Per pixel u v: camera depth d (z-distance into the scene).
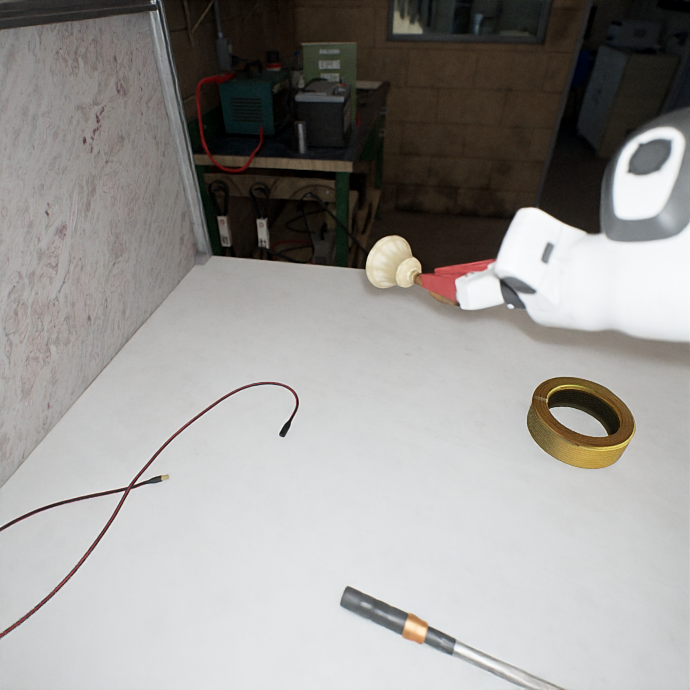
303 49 1.762
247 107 1.667
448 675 0.511
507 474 0.720
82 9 0.723
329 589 0.586
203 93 1.671
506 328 1.019
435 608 0.567
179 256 1.164
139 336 1.003
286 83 1.788
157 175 1.026
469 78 2.686
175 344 0.980
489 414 0.819
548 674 0.510
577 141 4.698
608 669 0.513
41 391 0.765
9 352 0.693
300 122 1.509
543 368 0.914
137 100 0.924
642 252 0.344
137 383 0.886
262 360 0.938
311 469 0.730
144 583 0.592
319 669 0.517
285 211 2.746
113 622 0.555
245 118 1.693
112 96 0.850
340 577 0.598
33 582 0.592
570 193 3.558
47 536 0.642
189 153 1.103
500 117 2.787
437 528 0.650
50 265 0.753
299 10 2.616
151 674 0.512
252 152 1.579
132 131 0.921
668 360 0.931
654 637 0.538
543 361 0.931
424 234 2.993
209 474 0.723
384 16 2.566
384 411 0.827
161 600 0.575
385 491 0.698
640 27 3.922
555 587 0.585
